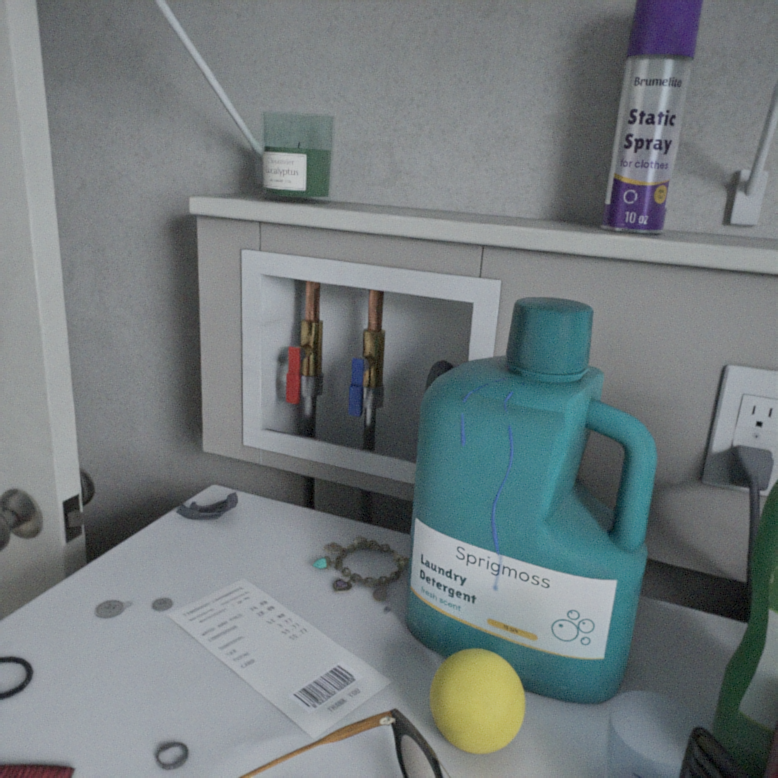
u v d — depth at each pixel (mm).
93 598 635
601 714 537
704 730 402
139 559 696
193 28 857
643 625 643
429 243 710
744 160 677
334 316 874
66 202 1001
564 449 495
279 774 470
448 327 821
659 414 669
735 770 381
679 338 645
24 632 588
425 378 849
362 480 815
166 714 513
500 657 500
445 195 794
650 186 640
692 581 804
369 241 734
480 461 522
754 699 473
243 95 855
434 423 541
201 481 1044
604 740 513
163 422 1041
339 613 633
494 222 687
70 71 940
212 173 900
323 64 808
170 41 873
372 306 798
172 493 1072
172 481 1066
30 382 810
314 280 767
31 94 723
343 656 579
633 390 672
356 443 911
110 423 1082
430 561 571
